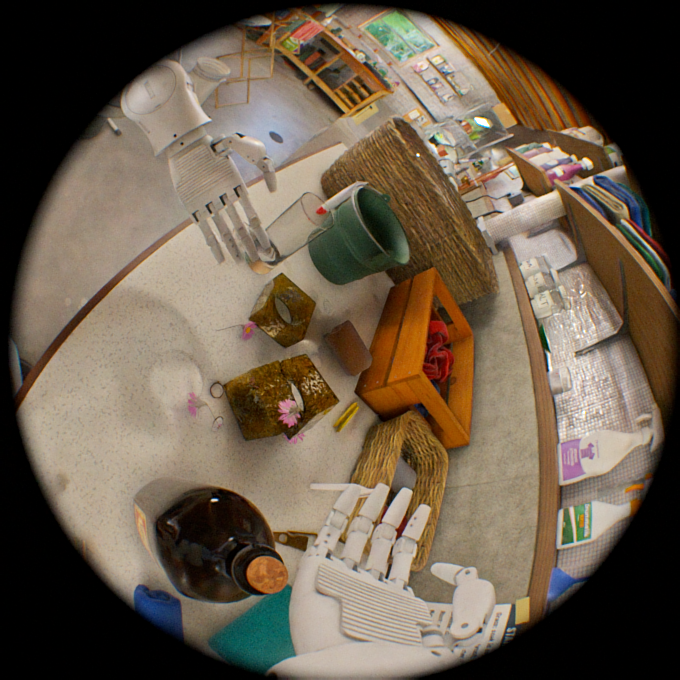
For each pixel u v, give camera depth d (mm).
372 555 175
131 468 251
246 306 449
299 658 55
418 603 121
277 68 2741
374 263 536
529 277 872
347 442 524
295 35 1254
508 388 648
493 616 293
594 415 515
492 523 447
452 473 597
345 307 639
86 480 202
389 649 55
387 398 561
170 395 320
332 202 628
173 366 334
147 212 1171
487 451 575
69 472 188
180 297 365
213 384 366
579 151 934
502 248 1092
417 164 583
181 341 351
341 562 154
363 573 149
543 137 2036
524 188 1531
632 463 362
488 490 507
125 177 1076
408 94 3357
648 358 406
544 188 988
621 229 433
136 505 206
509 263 993
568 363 670
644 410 401
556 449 478
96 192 935
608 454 374
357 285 700
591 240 645
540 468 466
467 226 992
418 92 3390
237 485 347
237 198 328
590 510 334
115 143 1016
